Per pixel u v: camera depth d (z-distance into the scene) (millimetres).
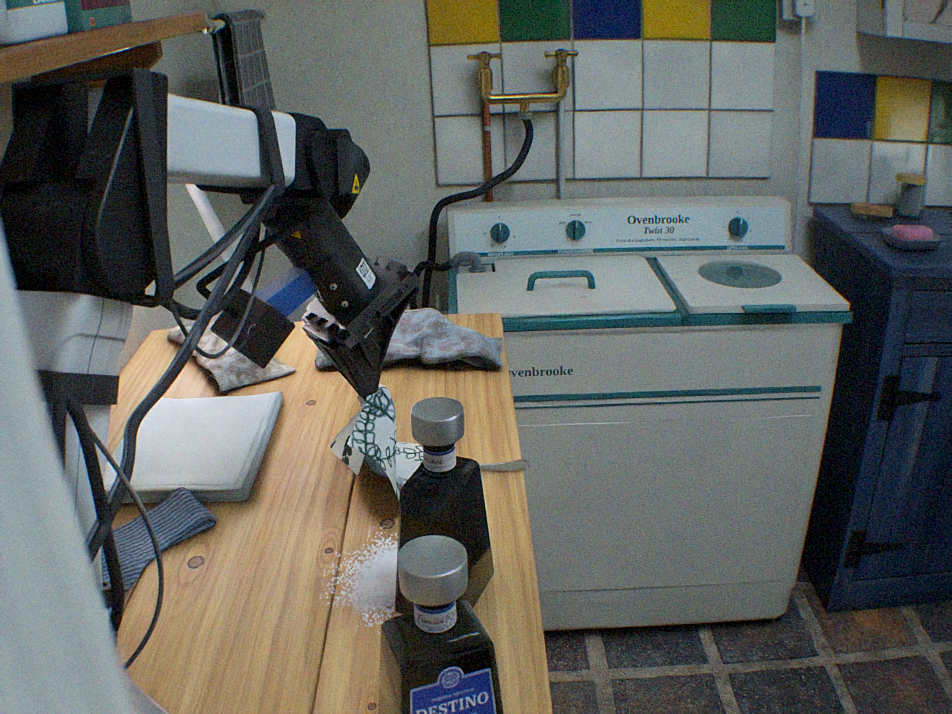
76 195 446
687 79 1730
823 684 1672
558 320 1525
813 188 1811
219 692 659
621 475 1666
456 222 1810
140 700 633
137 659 697
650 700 1706
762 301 1495
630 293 1590
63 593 109
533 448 1653
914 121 1706
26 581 99
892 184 1783
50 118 468
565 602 1829
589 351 1551
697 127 1778
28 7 713
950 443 1629
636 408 1598
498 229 1781
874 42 1644
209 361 1151
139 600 767
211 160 558
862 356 1648
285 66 1800
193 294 1593
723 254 1775
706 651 1813
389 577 769
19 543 98
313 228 715
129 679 656
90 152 448
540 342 1551
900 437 1633
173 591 775
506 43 1733
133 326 1292
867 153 1757
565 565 1779
